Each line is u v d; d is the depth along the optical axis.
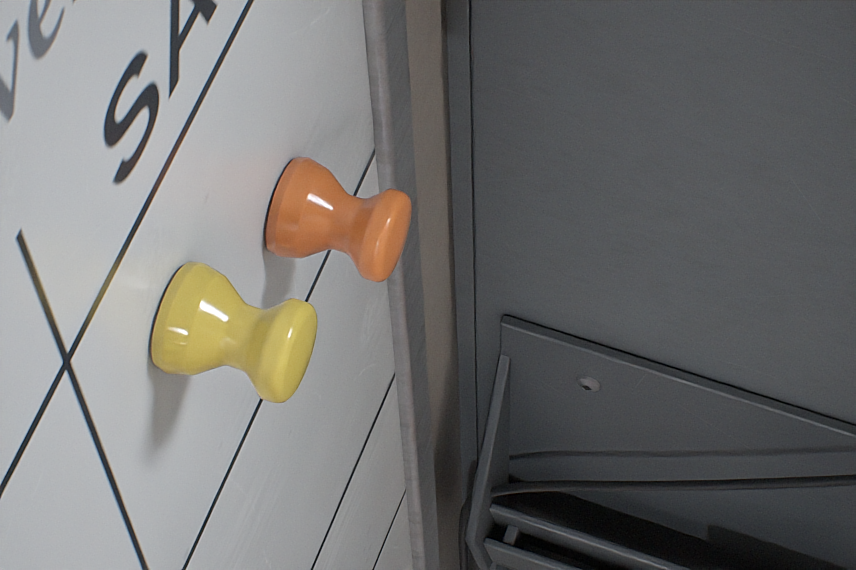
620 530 0.756
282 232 0.399
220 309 0.355
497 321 0.666
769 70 0.507
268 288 0.416
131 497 0.372
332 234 0.400
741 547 0.730
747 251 0.578
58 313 0.312
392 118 0.455
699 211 0.570
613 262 0.609
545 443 0.718
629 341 0.645
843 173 0.531
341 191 0.403
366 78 0.440
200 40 0.336
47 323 0.309
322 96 0.412
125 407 0.354
